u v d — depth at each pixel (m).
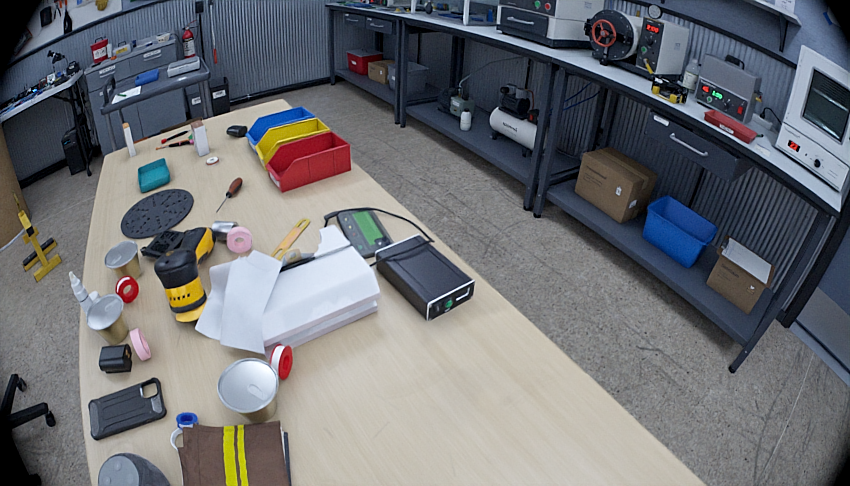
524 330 0.672
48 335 1.363
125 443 0.436
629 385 1.447
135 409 0.476
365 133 3.094
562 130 2.706
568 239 2.164
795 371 1.418
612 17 1.605
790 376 1.399
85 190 2.425
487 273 1.927
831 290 1.434
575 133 2.618
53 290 1.596
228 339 0.575
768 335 1.619
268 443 0.476
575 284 1.892
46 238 1.941
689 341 1.615
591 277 1.935
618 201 1.971
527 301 1.796
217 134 1.255
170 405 0.505
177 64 1.608
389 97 3.282
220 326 0.633
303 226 0.860
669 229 1.757
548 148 2.047
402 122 3.169
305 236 0.838
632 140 2.267
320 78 4.073
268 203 0.929
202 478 0.417
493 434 0.524
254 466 0.446
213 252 0.784
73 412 1.105
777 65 1.304
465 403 0.562
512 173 2.383
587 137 2.549
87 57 2.422
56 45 2.116
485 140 2.673
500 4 2.052
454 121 2.908
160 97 2.737
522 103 2.443
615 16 1.589
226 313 0.580
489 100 3.200
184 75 1.606
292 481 0.449
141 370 0.543
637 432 0.517
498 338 0.658
